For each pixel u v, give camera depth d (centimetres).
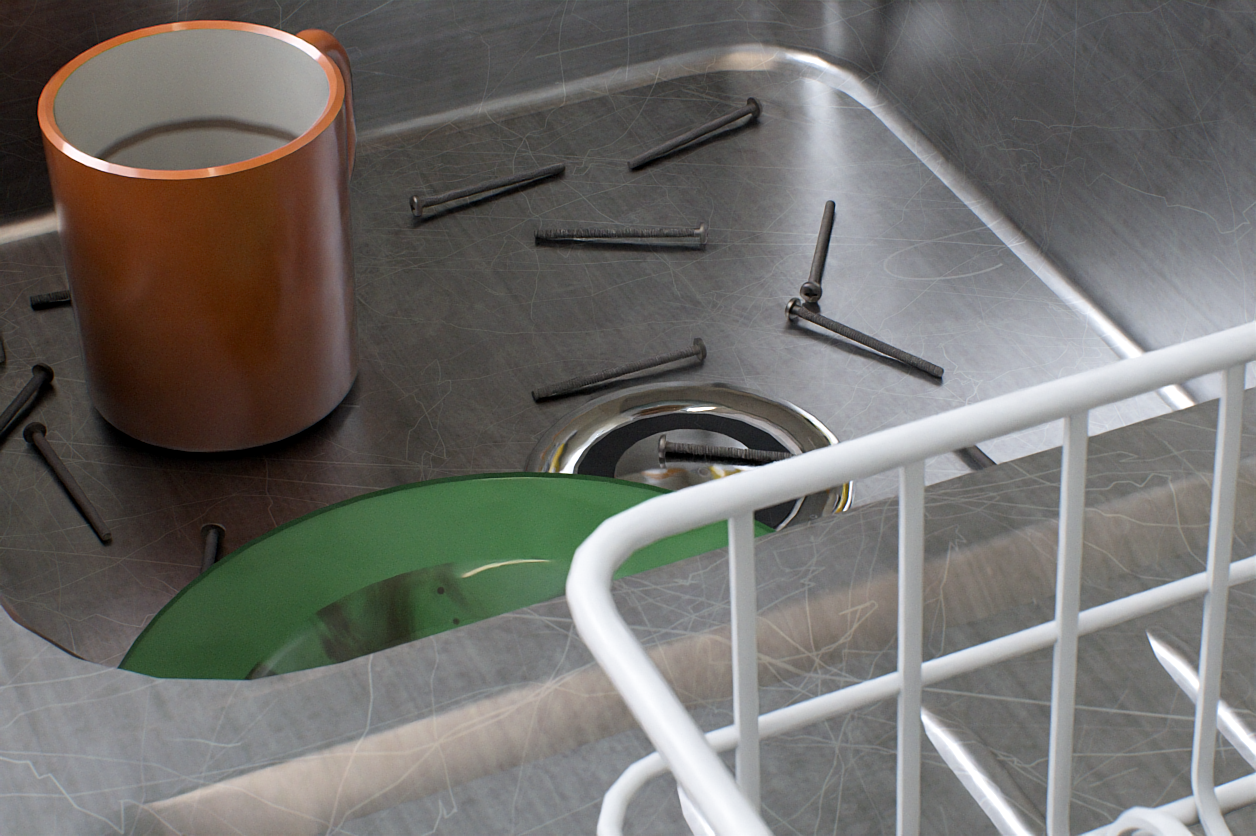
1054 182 90.0
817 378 86.8
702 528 78.7
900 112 97.7
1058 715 43.6
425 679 51.0
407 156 96.6
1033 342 88.0
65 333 89.1
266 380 82.8
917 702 42.2
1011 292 90.1
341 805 49.3
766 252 92.0
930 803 49.3
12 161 92.4
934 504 54.5
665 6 99.5
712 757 34.8
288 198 79.9
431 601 77.7
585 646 51.6
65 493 83.0
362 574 77.7
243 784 49.0
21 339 88.8
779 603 52.4
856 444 39.5
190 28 84.4
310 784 49.3
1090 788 49.6
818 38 100.3
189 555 80.8
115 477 83.5
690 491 38.7
